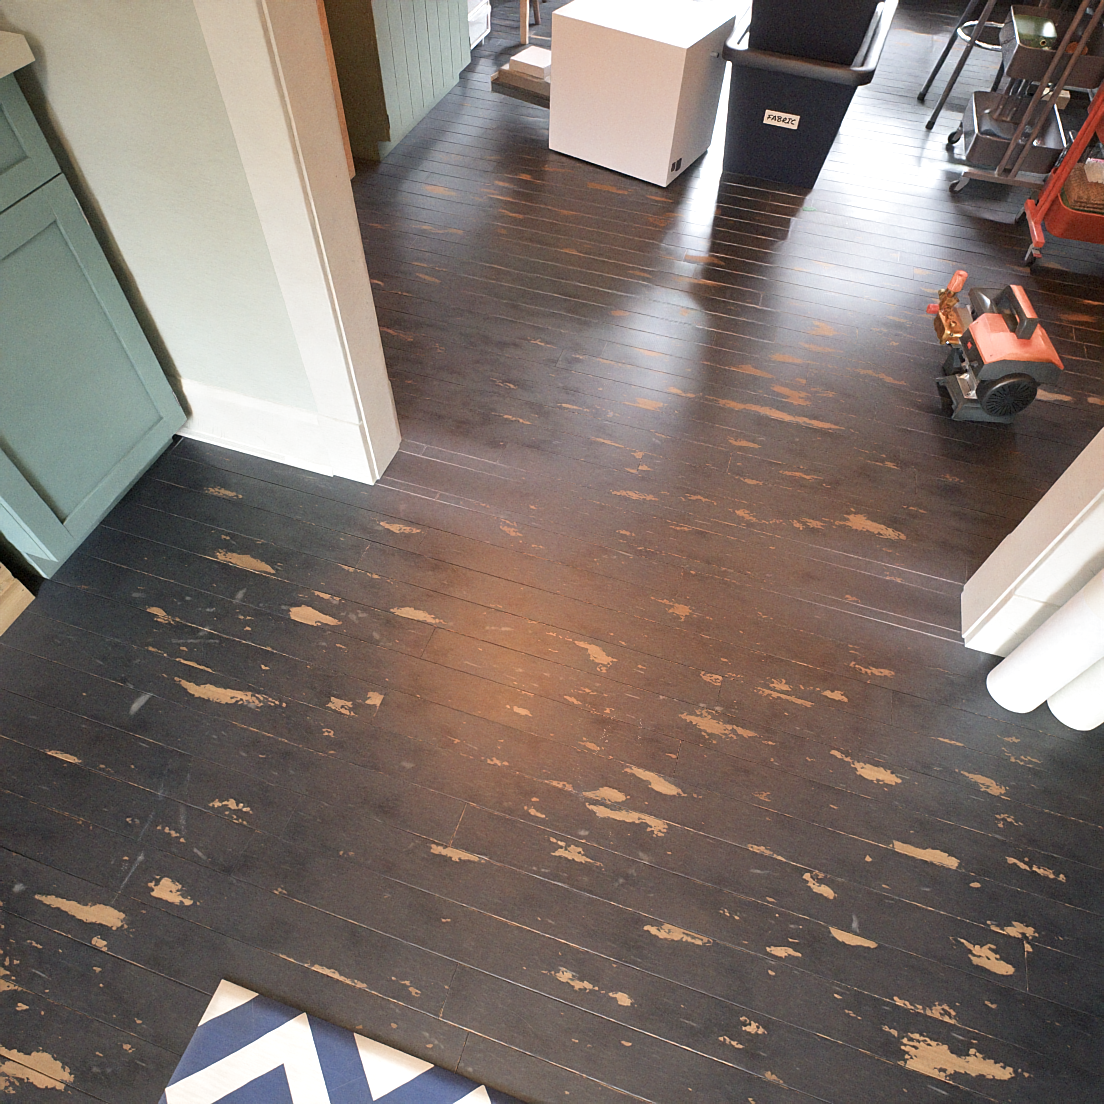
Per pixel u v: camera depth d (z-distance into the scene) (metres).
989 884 1.304
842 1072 1.133
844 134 3.047
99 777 1.369
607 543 1.733
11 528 1.466
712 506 1.812
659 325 2.239
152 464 1.839
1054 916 1.276
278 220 1.293
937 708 1.505
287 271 1.377
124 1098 1.088
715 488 1.848
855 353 2.187
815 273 2.432
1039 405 2.073
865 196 2.745
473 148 2.877
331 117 1.248
